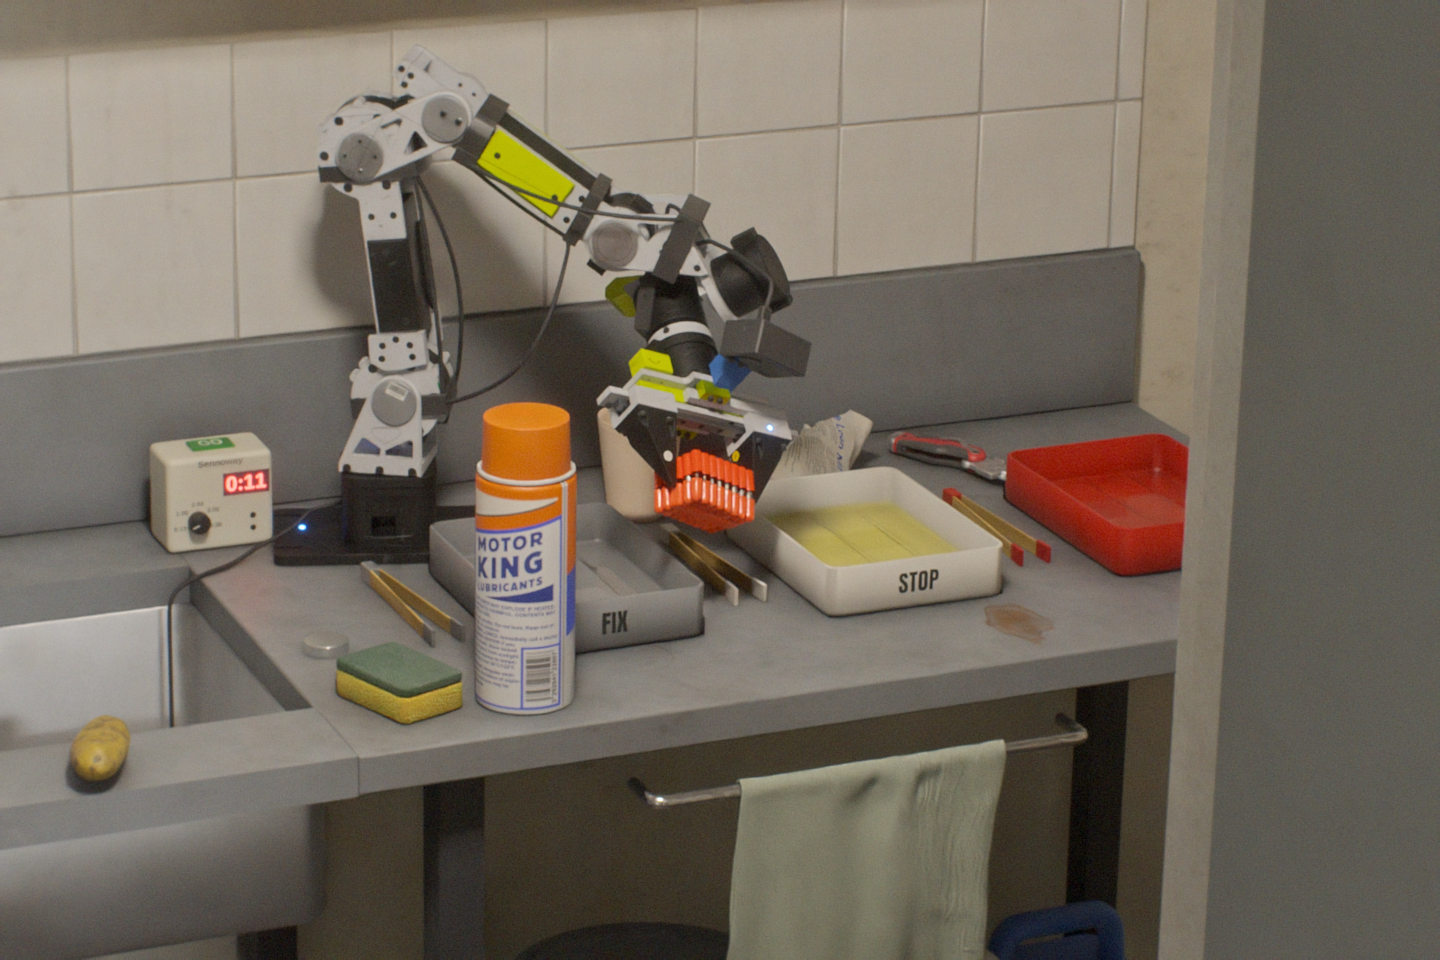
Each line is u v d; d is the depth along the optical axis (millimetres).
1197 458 1773
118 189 3750
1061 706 4350
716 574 3699
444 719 3402
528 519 3357
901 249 4097
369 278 3875
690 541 3783
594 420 3998
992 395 4172
